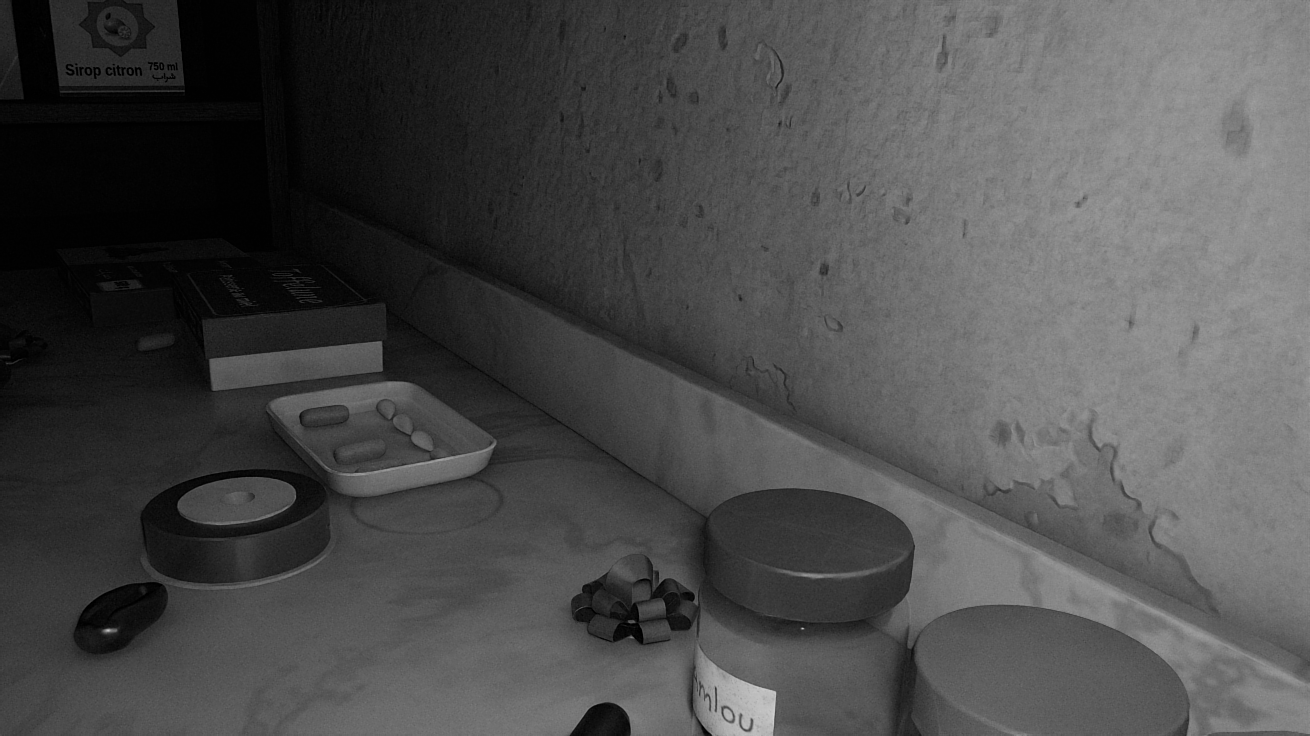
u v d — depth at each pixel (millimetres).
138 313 935
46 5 1199
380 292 1007
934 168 450
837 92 493
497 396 777
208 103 1210
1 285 1051
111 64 1233
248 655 451
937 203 451
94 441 673
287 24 1236
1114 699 273
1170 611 363
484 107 816
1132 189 376
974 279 440
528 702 425
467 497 609
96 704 416
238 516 518
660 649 464
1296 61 325
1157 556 385
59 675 434
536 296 782
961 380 452
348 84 1079
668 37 601
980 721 263
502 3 768
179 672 438
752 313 568
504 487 623
